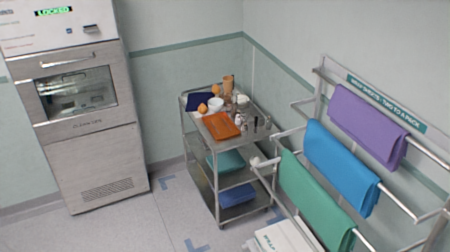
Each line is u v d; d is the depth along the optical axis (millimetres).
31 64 2137
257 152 2867
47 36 2106
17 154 2732
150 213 3016
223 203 2827
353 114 1754
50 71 2205
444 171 1545
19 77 2148
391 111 1640
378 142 1637
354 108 1745
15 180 2844
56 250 2737
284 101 2655
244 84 3241
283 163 2060
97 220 2960
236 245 2769
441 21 1379
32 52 2119
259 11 2644
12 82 2434
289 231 2584
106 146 2703
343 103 1799
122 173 2908
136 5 2504
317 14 2045
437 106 1492
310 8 2089
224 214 2826
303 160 2627
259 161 2701
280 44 2496
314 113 2206
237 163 2707
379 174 1923
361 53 1810
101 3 2133
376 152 1660
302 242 2511
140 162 2925
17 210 3000
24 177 2863
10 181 2830
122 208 3060
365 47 1774
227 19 2863
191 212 3024
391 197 1531
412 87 1582
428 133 1488
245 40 2985
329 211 1747
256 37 2794
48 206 3079
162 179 3329
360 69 1846
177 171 3413
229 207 2882
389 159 1642
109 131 2643
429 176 1624
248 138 2420
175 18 2676
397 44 1594
